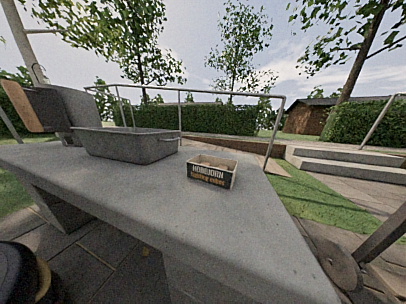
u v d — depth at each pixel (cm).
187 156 39.7
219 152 48.4
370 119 253.0
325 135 284.9
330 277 38.8
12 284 19.2
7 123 163.7
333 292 7.9
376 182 121.5
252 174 27.2
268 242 11.1
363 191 101.0
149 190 18.6
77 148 42.6
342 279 35.1
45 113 37.0
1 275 20.1
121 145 27.7
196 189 19.6
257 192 19.7
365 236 56.7
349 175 132.4
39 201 44.1
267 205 16.4
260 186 21.7
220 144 238.2
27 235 48.7
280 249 10.5
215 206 15.7
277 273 8.8
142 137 25.6
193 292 21.1
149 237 13.7
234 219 13.6
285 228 12.8
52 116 37.5
